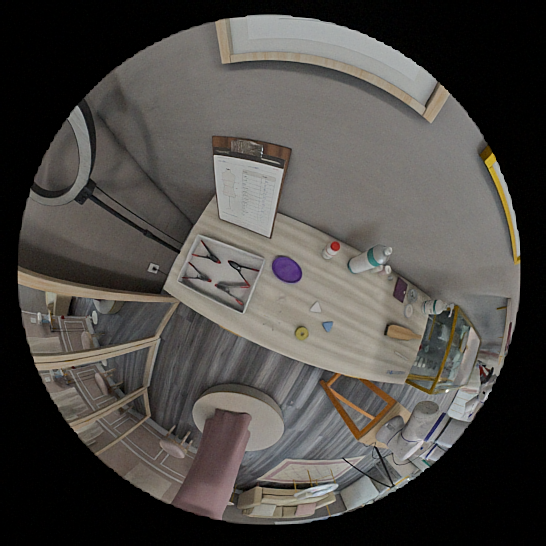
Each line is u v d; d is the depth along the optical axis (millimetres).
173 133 289
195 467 277
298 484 677
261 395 1071
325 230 531
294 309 492
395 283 502
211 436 606
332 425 1033
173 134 293
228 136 283
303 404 1117
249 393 1036
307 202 432
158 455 463
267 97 159
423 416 180
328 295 499
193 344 1244
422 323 462
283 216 556
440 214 179
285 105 169
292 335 476
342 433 988
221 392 993
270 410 952
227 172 374
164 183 664
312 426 1046
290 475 783
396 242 367
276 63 81
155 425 925
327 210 423
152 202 763
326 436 995
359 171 243
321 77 90
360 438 363
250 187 392
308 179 341
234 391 1020
